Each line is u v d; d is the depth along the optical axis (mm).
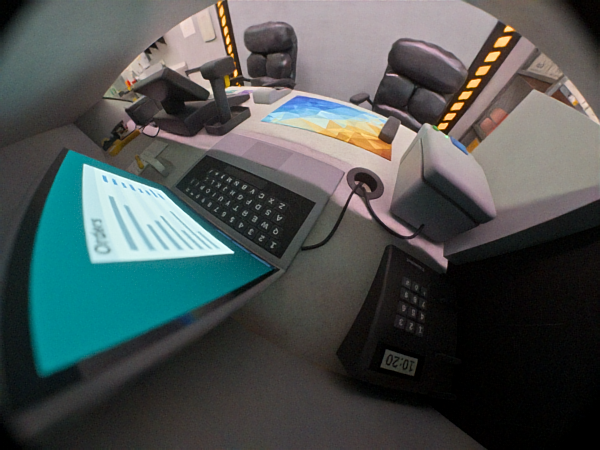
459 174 123
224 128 330
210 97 367
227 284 92
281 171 269
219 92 265
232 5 418
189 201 247
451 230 177
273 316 193
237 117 342
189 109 319
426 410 75
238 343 132
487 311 102
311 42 669
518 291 68
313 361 166
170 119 313
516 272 79
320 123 361
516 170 82
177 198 219
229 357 99
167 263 68
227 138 319
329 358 167
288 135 339
